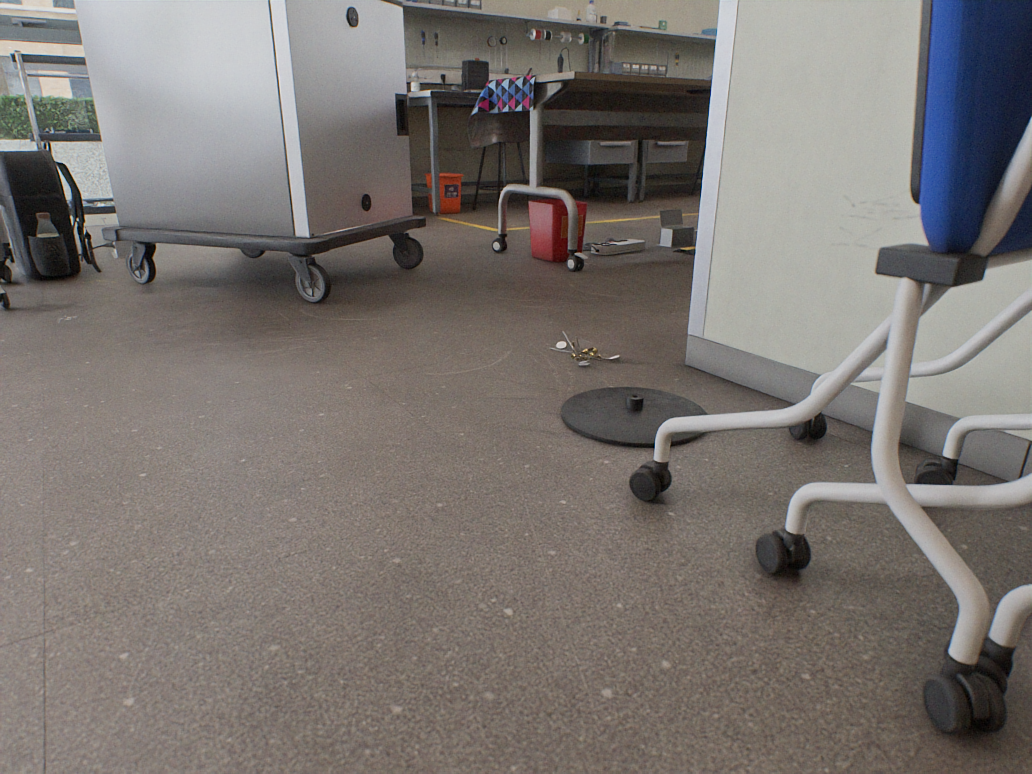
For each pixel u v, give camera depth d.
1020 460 1.046
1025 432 1.041
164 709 0.640
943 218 0.585
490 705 0.646
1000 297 1.034
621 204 5.277
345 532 0.925
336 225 2.213
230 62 1.986
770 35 1.269
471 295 2.285
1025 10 0.566
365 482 1.058
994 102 0.565
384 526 0.939
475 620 0.758
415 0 4.410
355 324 1.933
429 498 1.012
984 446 1.085
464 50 4.887
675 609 0.777
